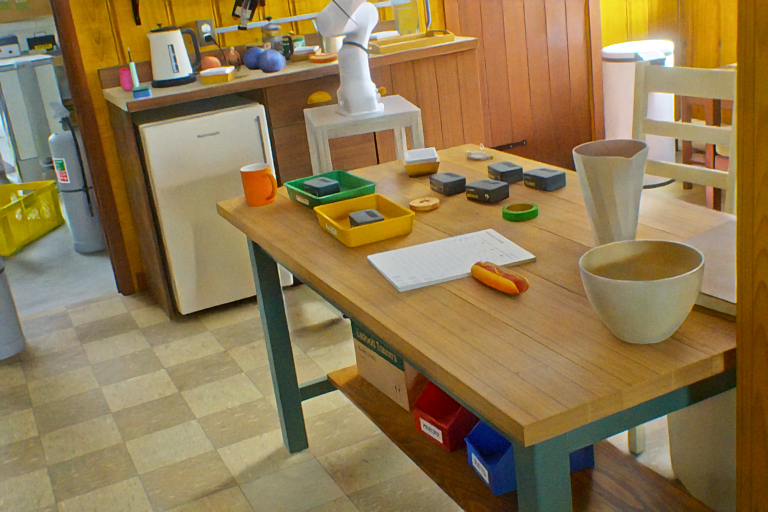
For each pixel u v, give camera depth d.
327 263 1.915
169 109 3.795
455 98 4.012
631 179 1.703
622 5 4.914
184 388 3.163
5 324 3.594
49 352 3.616
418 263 1.823
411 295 1.689
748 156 1.196
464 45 3.943
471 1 4.528
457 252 1.856
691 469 2.192
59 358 3.547
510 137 4.820
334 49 3.870
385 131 3.907
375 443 2.665
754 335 1.267
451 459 2.156
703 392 1.453
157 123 3.535
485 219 2.067
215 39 3.996
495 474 1.983
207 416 2.949
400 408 2.418
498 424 1.272
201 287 3.707
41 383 3.347
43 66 6.014
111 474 2.682
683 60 5.155
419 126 3.389
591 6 4.812
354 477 2.510
